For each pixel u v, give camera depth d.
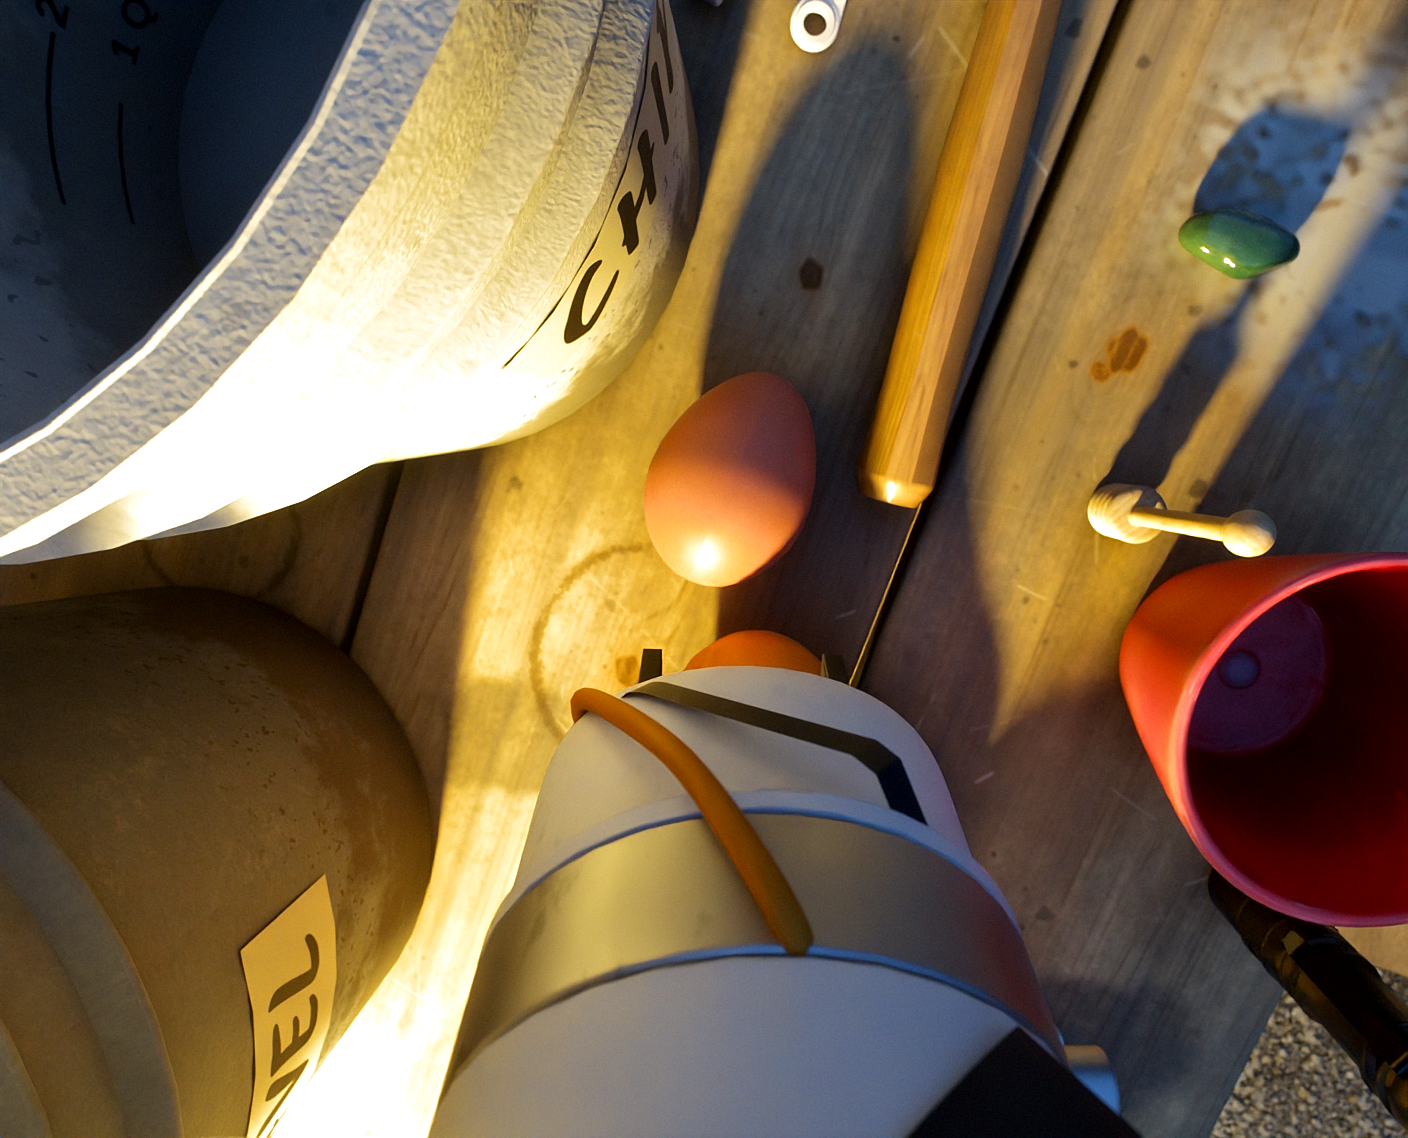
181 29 0.322
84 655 0.261
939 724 0.344
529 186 0.135
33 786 0.209
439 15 0.095
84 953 0.191
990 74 0.276
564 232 0.163
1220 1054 0.350
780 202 0.324
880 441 0.300
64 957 0.189
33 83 0.280
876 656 0.343
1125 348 0.319
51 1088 0.178
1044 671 0.337
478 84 0.117
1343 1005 0.249
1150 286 0.315
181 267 0.334
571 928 0.094
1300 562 0.244
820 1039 0.077
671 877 0.095
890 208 0.320
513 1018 0.089
